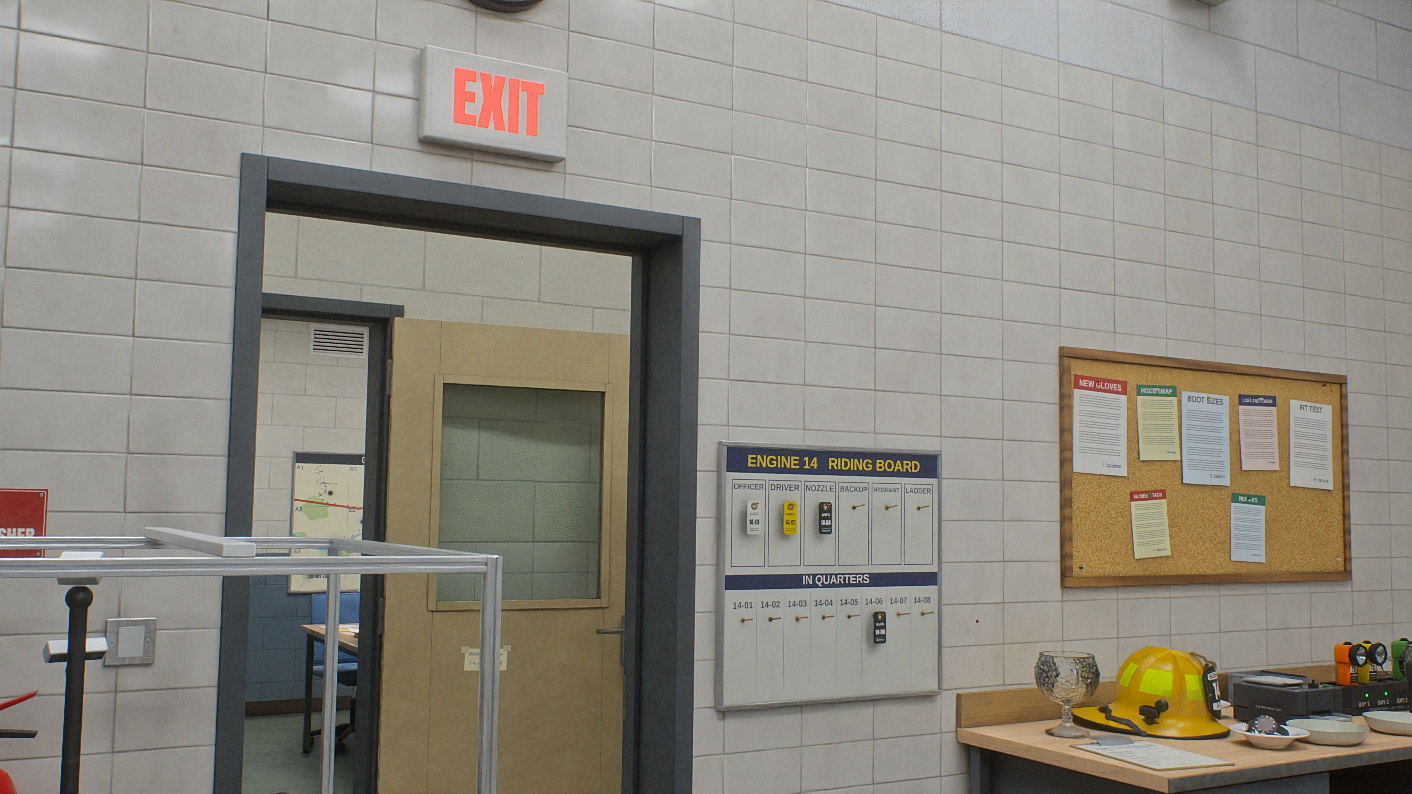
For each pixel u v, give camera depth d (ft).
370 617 14.462
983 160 11.607
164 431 8.025
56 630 7.660
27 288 7.693
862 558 10.596
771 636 10.107
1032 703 11.409
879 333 10.892
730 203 10.227
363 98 8.787
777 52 10.538
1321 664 13.575
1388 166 14.723
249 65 8.418
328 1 8.705
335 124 8.680
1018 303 11.712
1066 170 12.124
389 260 14.659
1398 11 15.012
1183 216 12.913
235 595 8.139
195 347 8.146
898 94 11.154
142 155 8.063
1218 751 10.096
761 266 10.334
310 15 8.638
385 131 8.849
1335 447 13.849
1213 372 12.931
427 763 14.240
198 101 8.245
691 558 9.805
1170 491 12.510
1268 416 13.314
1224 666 12.813
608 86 9.743
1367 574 14.067
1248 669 12.993
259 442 29.104
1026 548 11.582
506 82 9.160
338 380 30.080
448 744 14.351
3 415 7.587
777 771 10.123
